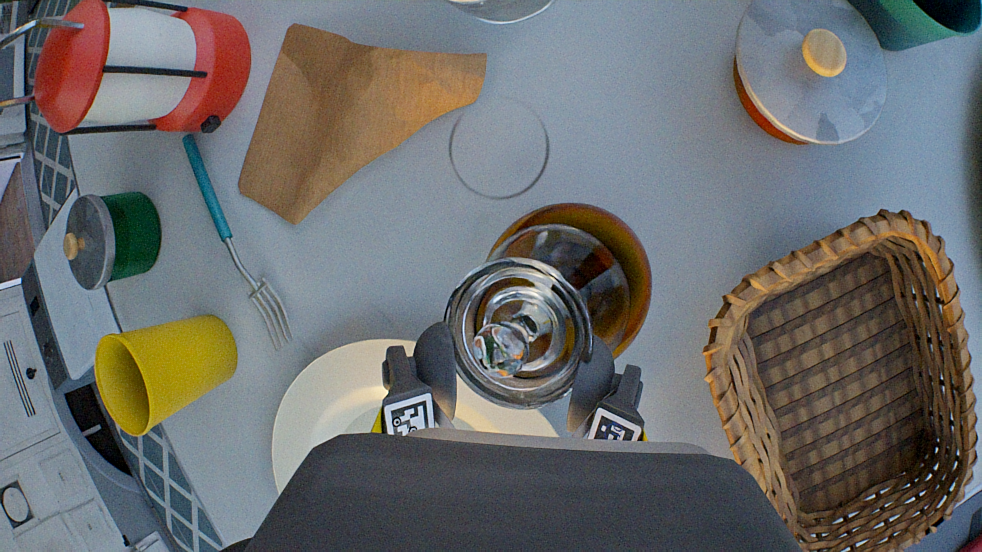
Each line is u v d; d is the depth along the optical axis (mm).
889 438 298
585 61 328
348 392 406
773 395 322
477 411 376
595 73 327
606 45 322
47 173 1614
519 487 51
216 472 498
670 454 58
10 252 1840
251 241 429
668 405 351
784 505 301
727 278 326
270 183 407
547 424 357
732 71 301
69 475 1470
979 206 254
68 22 234
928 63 250
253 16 394
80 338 1044
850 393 305
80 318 1030
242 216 428
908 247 244
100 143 481
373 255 396
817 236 302
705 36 301
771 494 284
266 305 430
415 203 379
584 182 343
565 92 335
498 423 372
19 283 1575
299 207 392
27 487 1282
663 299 341
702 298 333
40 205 1668
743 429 276
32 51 1603
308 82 382
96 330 1011
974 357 271
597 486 51
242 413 468
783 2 220
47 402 1503
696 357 340
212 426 486
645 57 316
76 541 1377
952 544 507
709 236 325
